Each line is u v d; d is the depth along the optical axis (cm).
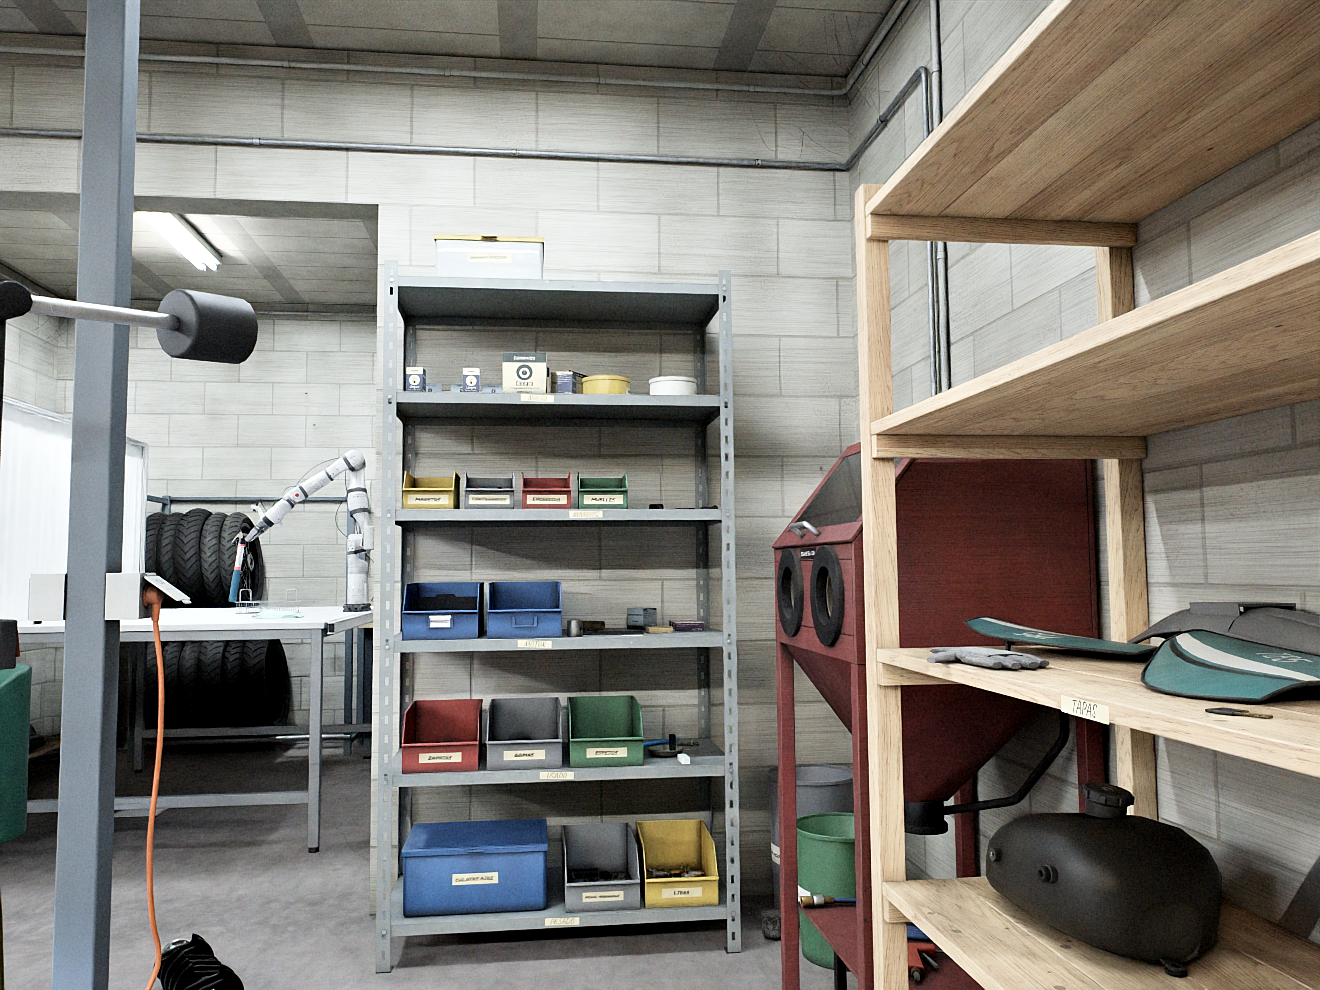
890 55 298.9
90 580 154.0
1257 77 123.9
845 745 322.3
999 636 151.3
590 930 286.7
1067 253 200.1
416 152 320.0
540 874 268.8
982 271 237.8
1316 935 136.6
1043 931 140.8
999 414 147.0
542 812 309.0
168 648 549.3
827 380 331.0
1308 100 130.2
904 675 164.9
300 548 609.8
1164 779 169.4
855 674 180.5
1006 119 135.0
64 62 308.6
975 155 146.7
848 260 335.1
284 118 315.6
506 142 323.8
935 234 171.6
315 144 313.5
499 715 300.1
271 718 550.9
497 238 280.3
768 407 327.8
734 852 270.8
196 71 313.4
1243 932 139.8
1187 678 107.2
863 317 172.4
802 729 321.0
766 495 325.5
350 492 482.7
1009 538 185.5
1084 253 194.0
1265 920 144.5
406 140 319.9
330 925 292.6
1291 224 141.2
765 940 277.9
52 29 305.7
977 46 240.6
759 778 318.1
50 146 306.2
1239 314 89.3
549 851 308.4
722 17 302.2
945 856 258.7
